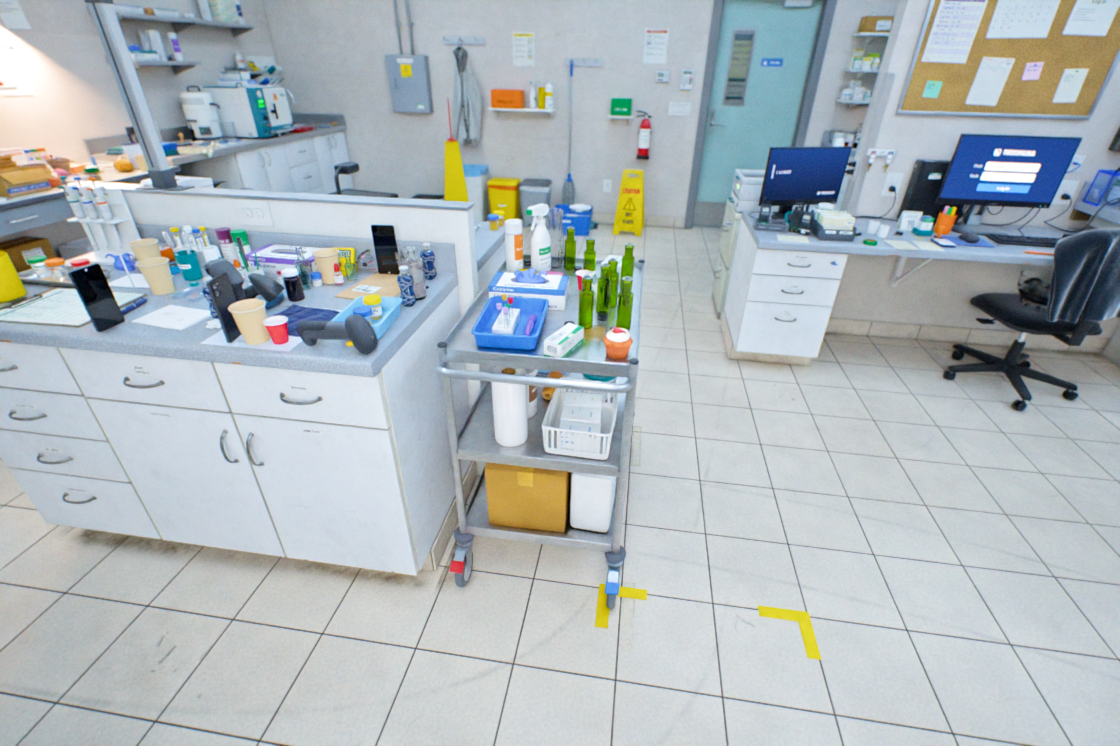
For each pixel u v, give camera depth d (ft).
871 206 10.069
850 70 15.051
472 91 17.075
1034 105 8.873
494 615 5.471
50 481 5.532
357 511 5.052
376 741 4.444
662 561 6.104
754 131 17.034
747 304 9.357
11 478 7.101
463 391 6.395
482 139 18.102
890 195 9.911
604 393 5.624
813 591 5.789
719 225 18.688
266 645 5.149
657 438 8.111
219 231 5.637
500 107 16.893
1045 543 6.438
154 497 5.409
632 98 16.798
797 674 4.995
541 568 5.990
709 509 6.832
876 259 10.549
